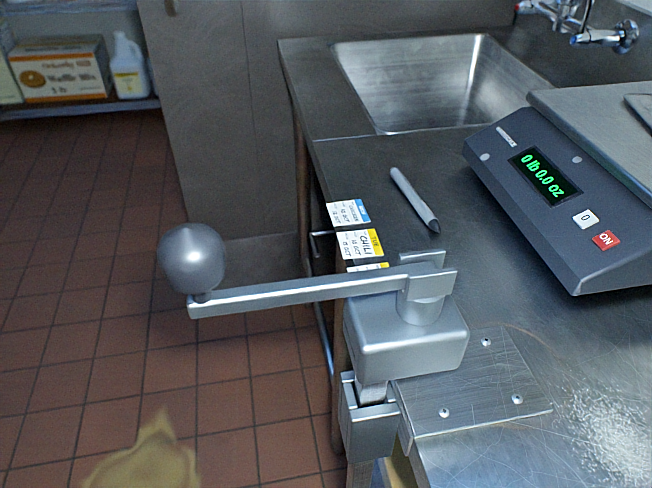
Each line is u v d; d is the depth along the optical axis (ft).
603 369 1.390
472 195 2.037
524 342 1.461
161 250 0.825
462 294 1.609
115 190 7.019
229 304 0.948
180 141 3.971
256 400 4.478
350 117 2.571
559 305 1.574
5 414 4.363
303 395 4.520
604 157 1.697
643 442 1.226
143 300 5.409
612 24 2.810
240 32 3.515
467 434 1.240
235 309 0.961
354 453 1.377
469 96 3.894
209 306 0.941
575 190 1.706
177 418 4.341
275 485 3.906
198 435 4.229
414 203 1.936
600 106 1.983
